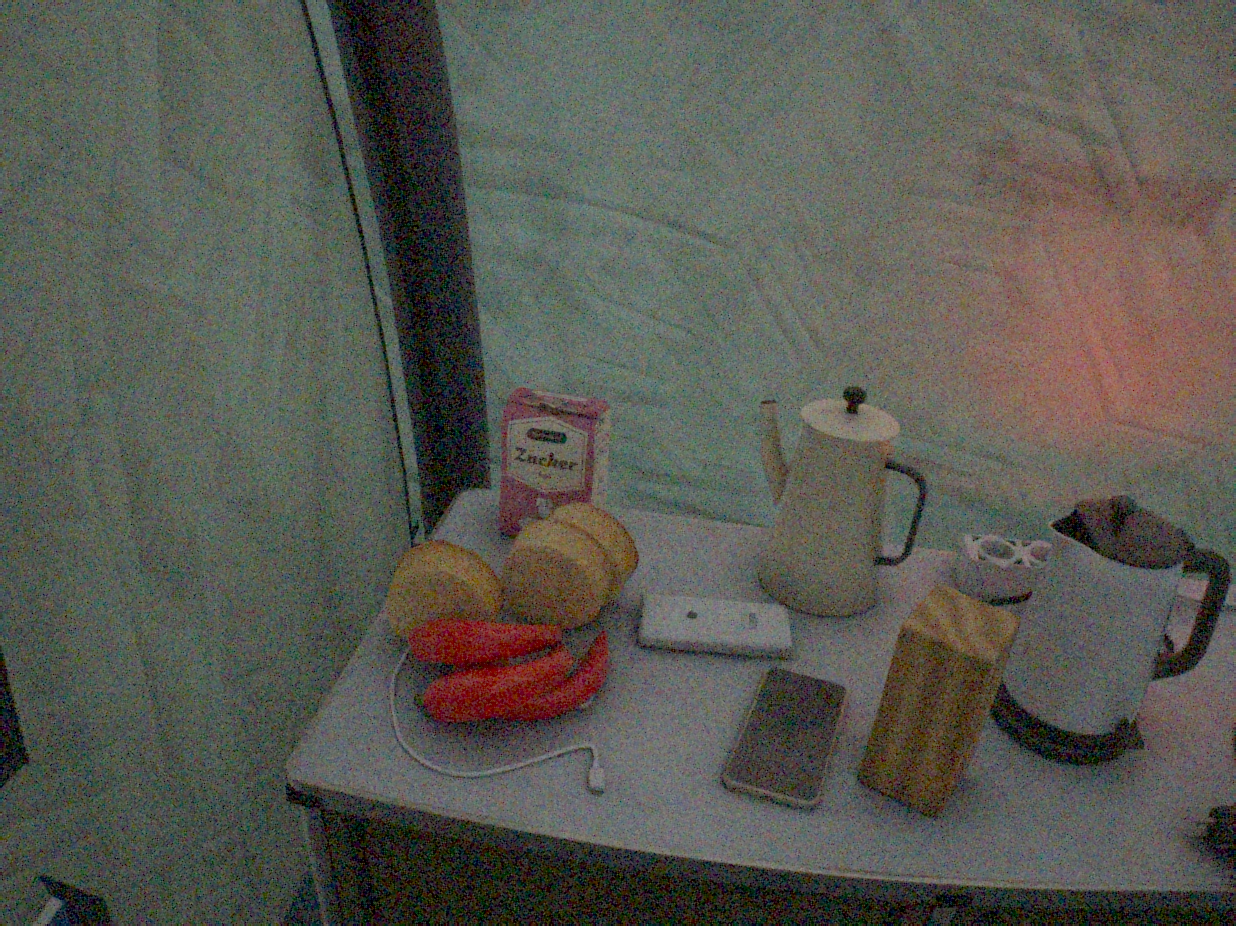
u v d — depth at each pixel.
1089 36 0.724
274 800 0.921
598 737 0.725
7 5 0.423
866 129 0.867
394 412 1.155
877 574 0.906
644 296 1.096
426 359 1.096
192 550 0.717
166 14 0.565
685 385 1.170
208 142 0.656
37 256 0.491
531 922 0.696
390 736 0.704
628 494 1.313
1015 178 0.871
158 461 0.658
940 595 0.663
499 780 0.674
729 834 0.640
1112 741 0.709
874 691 0.796
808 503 0.871
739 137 0.914
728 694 0.783
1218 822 0.604
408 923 0.723
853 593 0.889
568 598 0.820
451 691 0.694
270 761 0.906
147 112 0.571
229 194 0.704
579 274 1.096
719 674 0.807
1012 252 0.945
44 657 0.534
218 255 0.707
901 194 0.920
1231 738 0.734
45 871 0.529
